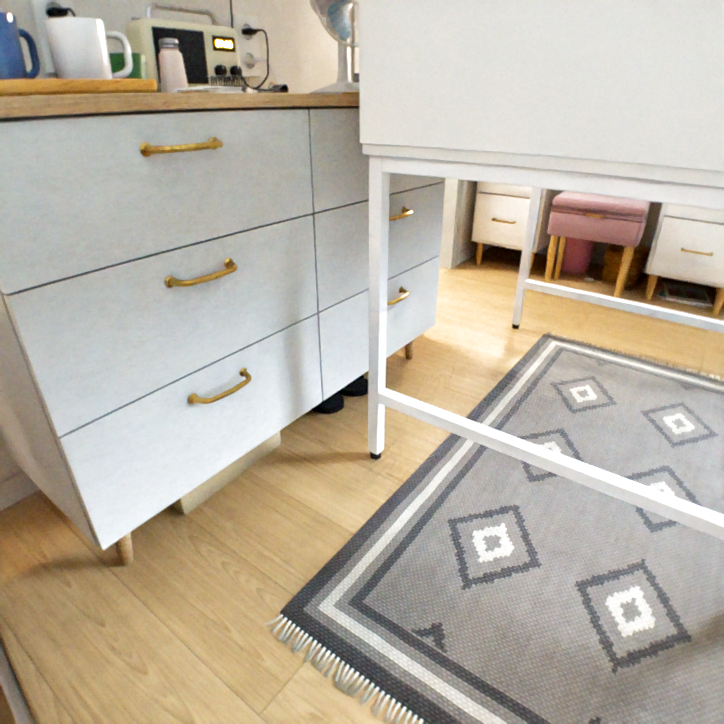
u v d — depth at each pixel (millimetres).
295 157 963
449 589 928
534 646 823
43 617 866
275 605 903
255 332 1013
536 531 1054
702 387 1587
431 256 1556
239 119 830
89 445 774
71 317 694
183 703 742
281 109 900
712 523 801
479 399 1539
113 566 974
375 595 917
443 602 903
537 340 1913
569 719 715
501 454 1290
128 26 965
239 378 1012
